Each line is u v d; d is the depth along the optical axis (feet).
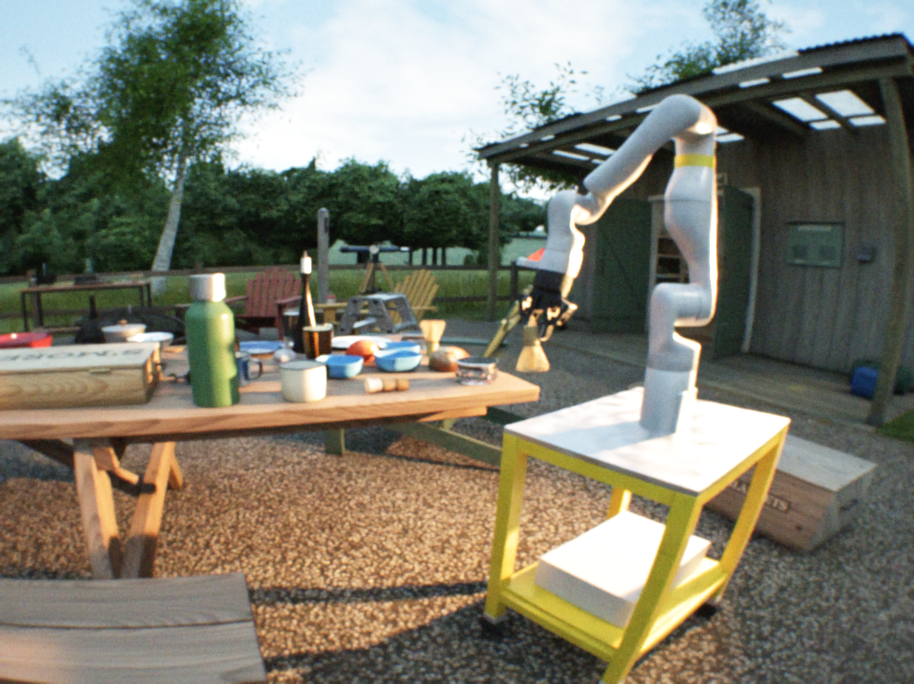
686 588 3.056
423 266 24.316
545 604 3.031
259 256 134.052
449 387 3.399
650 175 18.898
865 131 10.167
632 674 2.785
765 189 14.085
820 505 3.959
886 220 10.335
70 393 2.615
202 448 7.307
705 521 5.089
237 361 3.216
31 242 107.958
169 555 4.324
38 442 3.280
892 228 10.207
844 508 4.017
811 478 4.156
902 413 8.313
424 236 138.206
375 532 5.123
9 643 1.433
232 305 21.519
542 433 2.895
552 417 3.195
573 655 3.096
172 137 23.470
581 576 2.960
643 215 18.997
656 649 3.046
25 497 5.014
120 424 2.502
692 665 2.773
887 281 10.629
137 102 21.608
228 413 2.726
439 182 132.801
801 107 10.625
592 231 22.833
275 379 3.542
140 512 3.197
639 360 14.486
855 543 4.044
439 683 2.837
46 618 1.721
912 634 2.268
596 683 2.590
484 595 3.987
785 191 13.379
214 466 6.665
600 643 2.593
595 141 17.541
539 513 5.559
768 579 3.762
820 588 3.416
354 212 137.617
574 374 12.714
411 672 2.960
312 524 5.238
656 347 2.824
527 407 9.867
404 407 3.101
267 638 3.257
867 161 10.430
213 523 5.082
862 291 11.440
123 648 1.655
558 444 2.711
